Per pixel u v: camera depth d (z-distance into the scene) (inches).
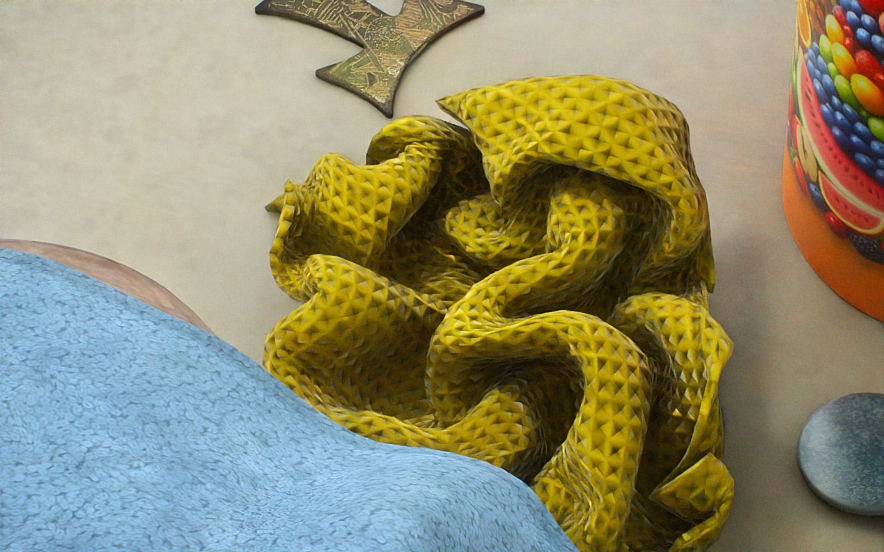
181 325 11.88
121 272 12.92
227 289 16.41
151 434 10.91
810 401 15.85
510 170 15.57
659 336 15.16
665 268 15.69
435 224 16.26
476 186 16.61
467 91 15.96
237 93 17.40
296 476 11.06
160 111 17.31
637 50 17.60
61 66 17.56
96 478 10.48
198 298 16.37
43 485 10.40
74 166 17.03
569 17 17.78
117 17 17.83
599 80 15.51
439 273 16.24
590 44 17.63
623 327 15.41
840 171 15.15
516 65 17.52
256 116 17.27
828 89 14.68
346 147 17.10
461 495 10.85
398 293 15.56
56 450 10.65
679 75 17.46
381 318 15.40
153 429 10.96
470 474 11.18
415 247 16.45
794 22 17.74
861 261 15.73
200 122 17.25
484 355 15.09
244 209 16.80
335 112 17.29
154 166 17.02
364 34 17.62
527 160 15.49
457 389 15.38
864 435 15.54
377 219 15.91
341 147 17.11
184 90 17.42
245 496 10.69
